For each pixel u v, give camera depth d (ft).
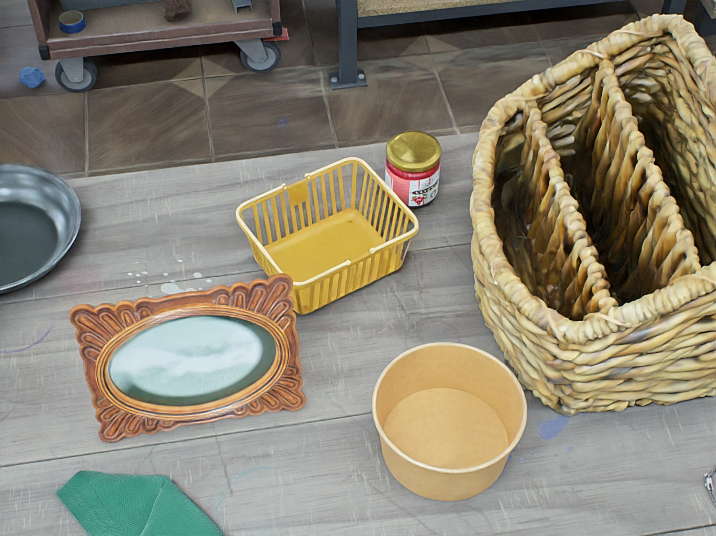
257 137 8.250
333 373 3.773
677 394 3.604
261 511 3.423
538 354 3.549
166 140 8.226
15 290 4.021
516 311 3.547
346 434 3.611
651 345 3.332
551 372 3.516
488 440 3.556
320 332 3.892
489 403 3.641
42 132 8.285
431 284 4.041
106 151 8.146
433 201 4.327
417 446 3.541
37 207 4.274
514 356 3.714
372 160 4.483
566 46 8.989
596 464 3.536
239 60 8.863
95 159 8.088
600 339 3.314
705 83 3.519
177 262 4.112
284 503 3.442
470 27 9.159
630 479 3.500
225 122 8.363
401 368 3.546
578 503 3.443
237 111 8.448
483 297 3.842
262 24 8.253
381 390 3.477
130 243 4.176
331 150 4.523
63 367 3.789
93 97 8.557
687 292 3.160
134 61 8.854
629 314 3.218
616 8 9.338
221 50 8.949
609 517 3.411
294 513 3.419
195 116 8.407
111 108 8.470
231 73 8.754
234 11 8.408
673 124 3.846
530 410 3.674
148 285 4.047
